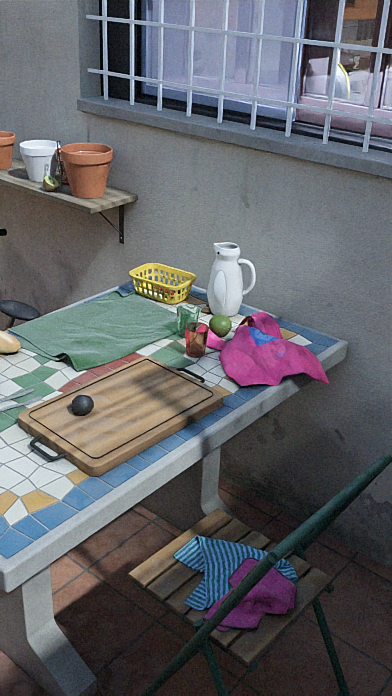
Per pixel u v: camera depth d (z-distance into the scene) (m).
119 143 2.483
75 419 1.674
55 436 1.613
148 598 2.214
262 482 2.601
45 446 1.627
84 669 1.908
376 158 1.910
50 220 2.866
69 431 1.632
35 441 1.617
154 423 1.671
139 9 2.394
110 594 2.222
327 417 2.308
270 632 1.561
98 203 2.403
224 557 1.710
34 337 2.071
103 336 2.084
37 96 2.668
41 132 2.722
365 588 2.280
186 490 2.386
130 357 1.997
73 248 2.834
